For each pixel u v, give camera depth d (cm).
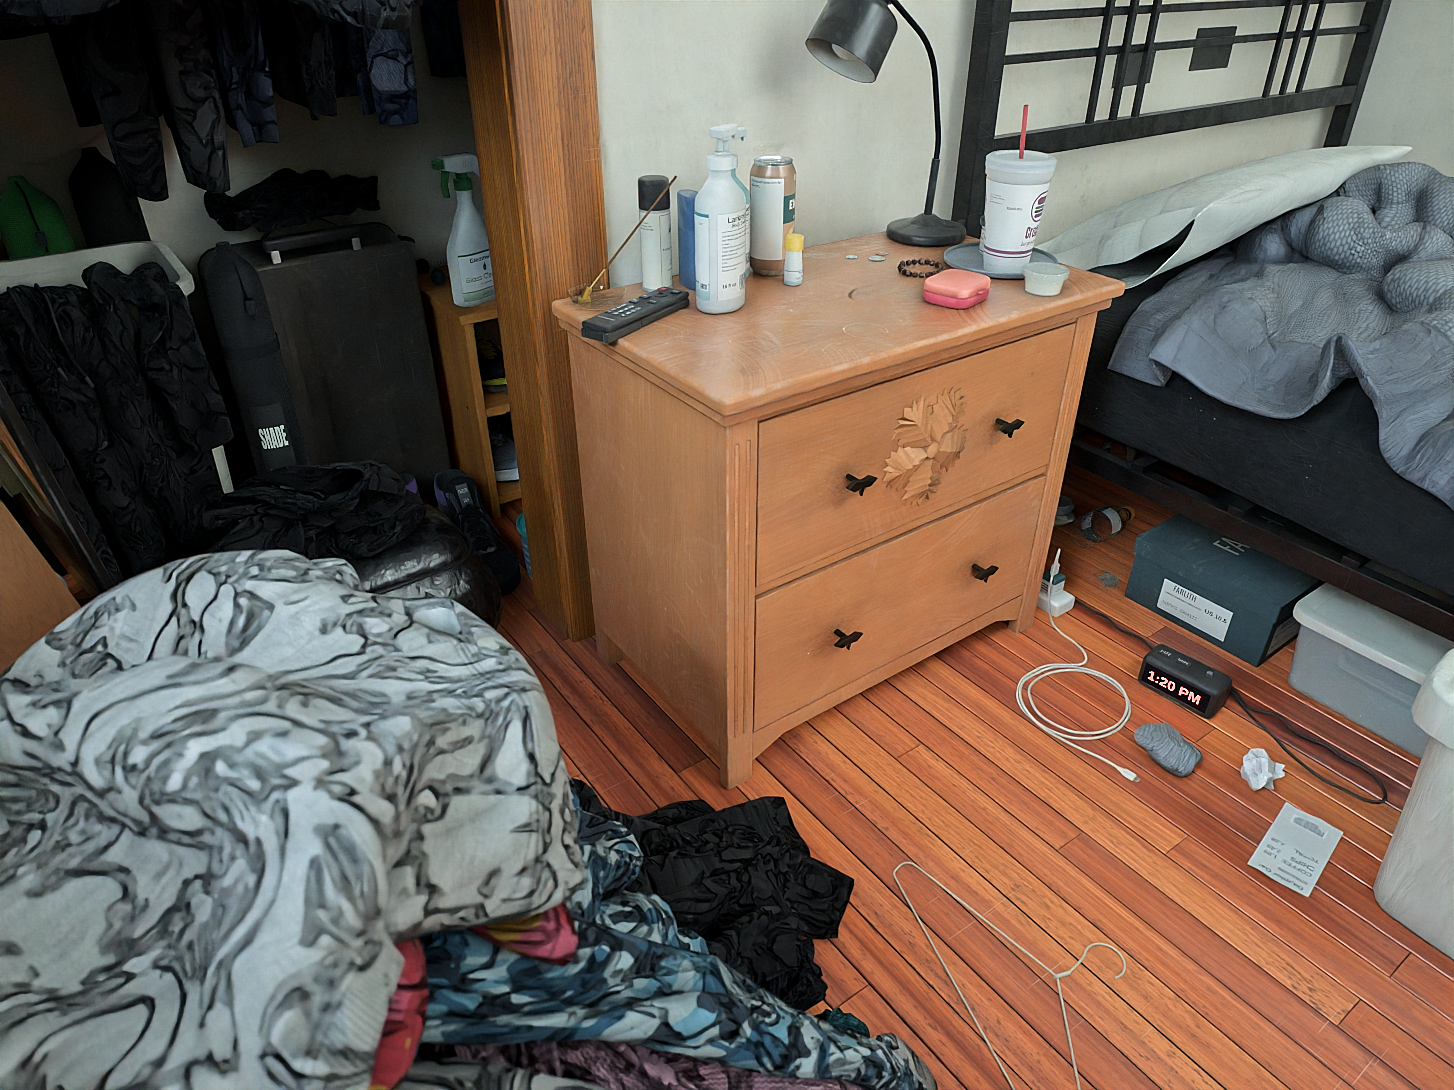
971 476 142.8
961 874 128.7
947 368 128.5
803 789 141.4
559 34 122.5
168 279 143.8
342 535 146.0
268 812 47.4
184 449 147.1
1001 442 143.5
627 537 141.4
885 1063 81.6
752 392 106.7
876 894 126.0
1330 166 174.8
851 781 142.7
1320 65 234.3
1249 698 158.0
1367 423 134.0
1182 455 156.1
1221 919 122.7
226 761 47.8
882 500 132.7
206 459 150.0
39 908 51.2
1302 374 139.9
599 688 160.2
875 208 169.5
